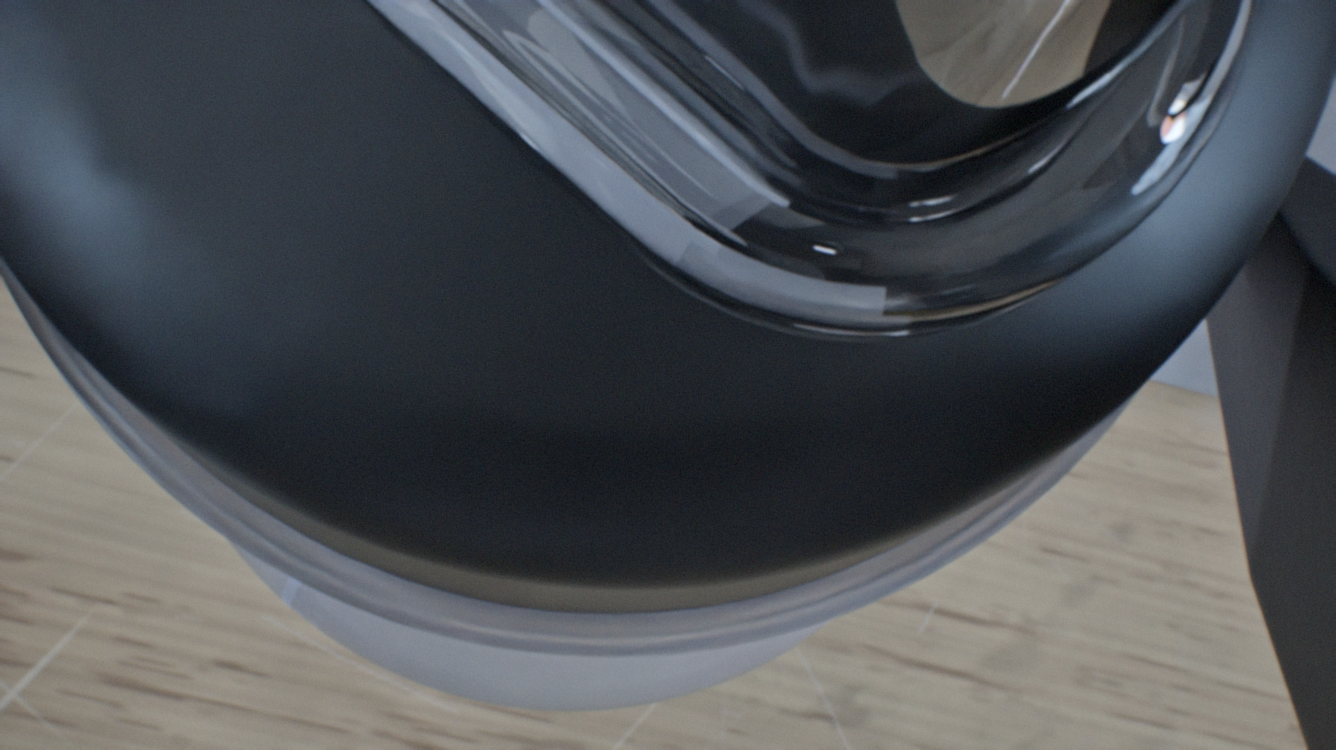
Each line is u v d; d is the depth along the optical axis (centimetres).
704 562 9.7
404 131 9.3
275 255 9.4
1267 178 9.9
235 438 9.6
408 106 9.2
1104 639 30.1
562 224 9.3
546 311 9.3
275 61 9.3
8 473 27.8
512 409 9.4
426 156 9.3
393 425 9.4
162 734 28.1
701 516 9.6
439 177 9.3
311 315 9.4
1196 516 30.3
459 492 9.5
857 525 9.8
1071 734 30.0
